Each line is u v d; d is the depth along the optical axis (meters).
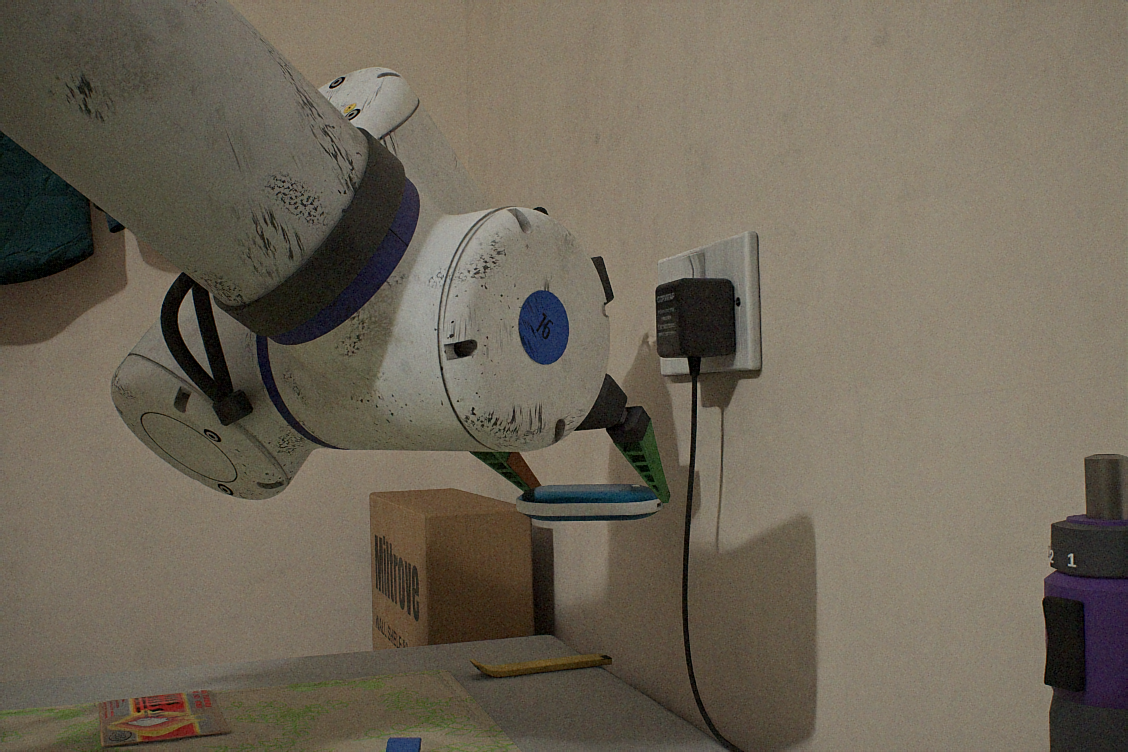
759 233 0.704
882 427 0.580
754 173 0.708
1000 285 0.492
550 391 0.460
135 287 1.324
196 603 1.335
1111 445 0.432
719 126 0.754
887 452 0.576
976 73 0.503
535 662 0.895
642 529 0.901
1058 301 0.458
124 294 1.320
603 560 0.990
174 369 0.519
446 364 0.427
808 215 0.647
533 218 0.458
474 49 1.413
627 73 0.913
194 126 0.375
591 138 1.000
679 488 0.829
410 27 1.435
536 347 0.454
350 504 1.394
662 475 0.774
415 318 0.434
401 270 0.436
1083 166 0.443
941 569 0.535
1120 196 0.425
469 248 0.434
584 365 0.476
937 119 0.531
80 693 0.848
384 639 1.260
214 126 0.379
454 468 1.435
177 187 0.384
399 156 0.596
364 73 0.627
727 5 0.739
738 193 0.730
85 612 1.297
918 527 0.552
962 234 0.516
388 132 0.590
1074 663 0.324
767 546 0.701
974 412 0.510
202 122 0.376
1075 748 0.328
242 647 1.349
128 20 0.354
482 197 0.658
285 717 0.769
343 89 0.625
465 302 0.427
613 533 0.965
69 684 0.877
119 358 1.317
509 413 0.441
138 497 1.318
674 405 0.835
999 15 0.488
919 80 0.544
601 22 0.969
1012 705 0.488
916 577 0.554
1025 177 0.475
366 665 0.923
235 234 0.400
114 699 0.829
